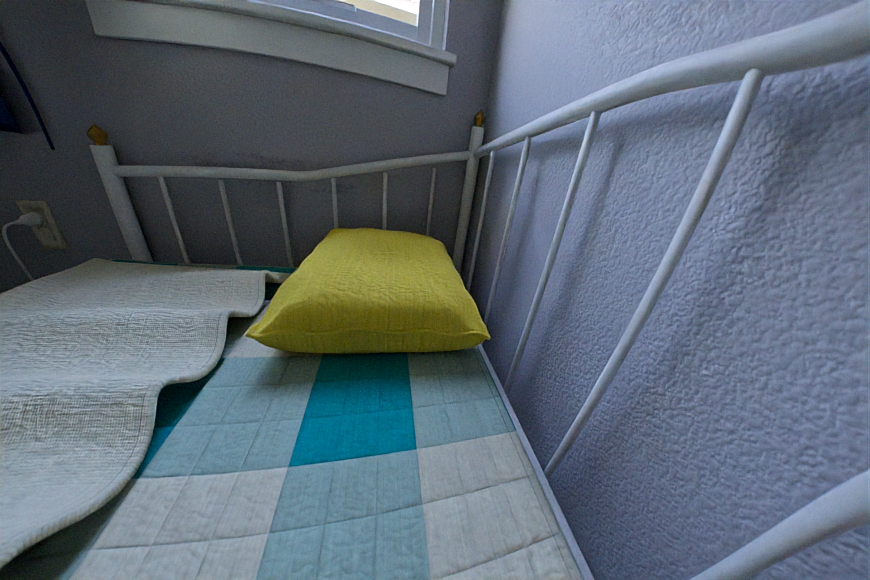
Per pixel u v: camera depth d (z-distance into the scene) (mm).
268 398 269
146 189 482
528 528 204
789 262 120
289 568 159
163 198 499
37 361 220
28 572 120
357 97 518
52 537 134
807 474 108
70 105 378
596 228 272
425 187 646
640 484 211
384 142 573
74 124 392
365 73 492
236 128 484
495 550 188
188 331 289
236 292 392
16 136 370
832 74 99
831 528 87
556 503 236
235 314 331
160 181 460
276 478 205
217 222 554
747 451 137
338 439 246
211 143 483
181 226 535
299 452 227
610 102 218
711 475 157
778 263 125
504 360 487
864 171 91
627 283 233
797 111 113
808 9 105
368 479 219
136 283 357
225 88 449
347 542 178
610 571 233
